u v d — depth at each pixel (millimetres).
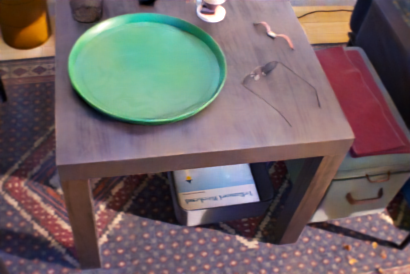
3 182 1305
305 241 1288
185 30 1065
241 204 1229
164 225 1277
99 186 1330
